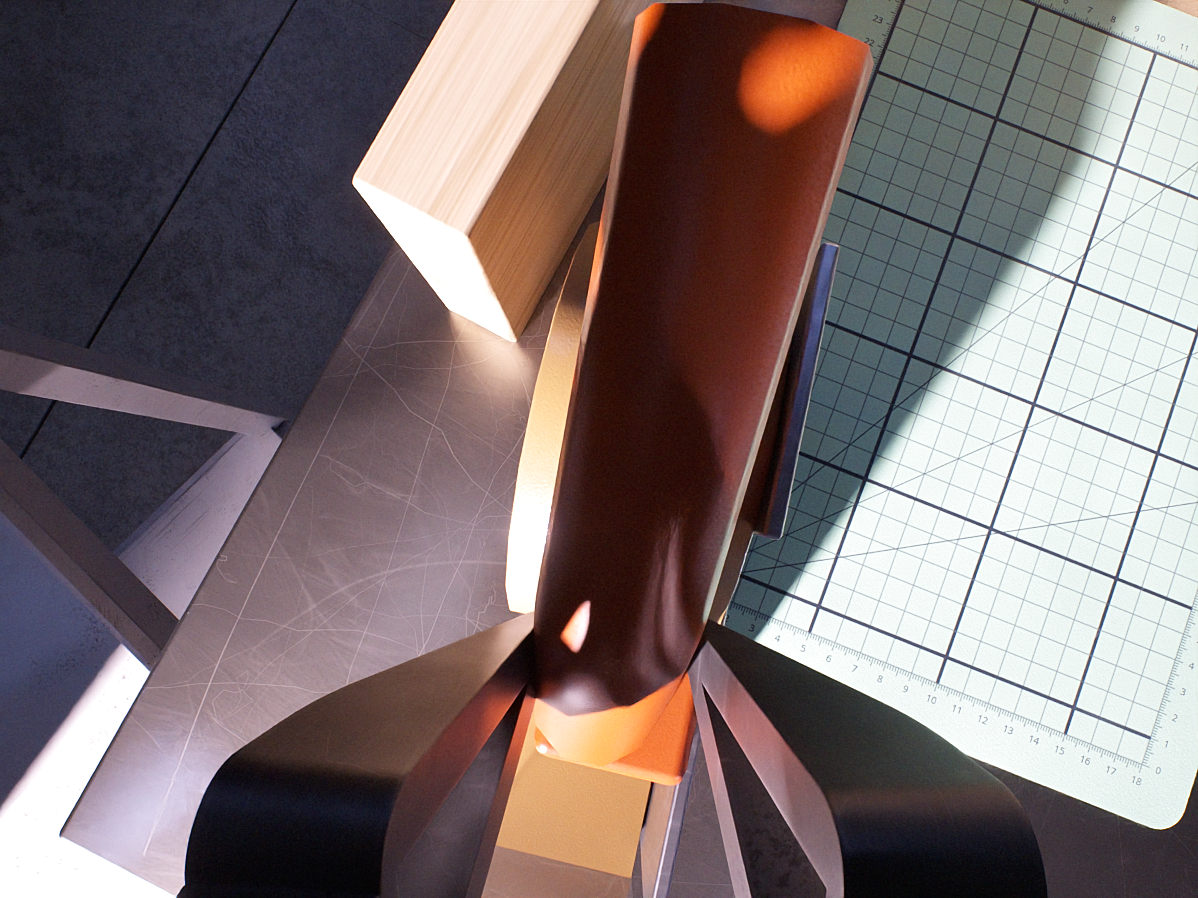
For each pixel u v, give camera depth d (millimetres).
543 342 247
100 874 301
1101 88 257
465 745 87
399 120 148
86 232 1048
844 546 242
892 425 246
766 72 71
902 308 249
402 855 68
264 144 1066
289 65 1076
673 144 75
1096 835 239
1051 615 242
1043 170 254
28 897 300
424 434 243
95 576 331
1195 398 250
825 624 240
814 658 239
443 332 246
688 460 88
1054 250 252
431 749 74
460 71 149
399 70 1081
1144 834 240
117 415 1030
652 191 78
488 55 150
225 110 1068
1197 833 240
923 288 250
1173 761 240
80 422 1027
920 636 240
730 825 103
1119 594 244
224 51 1075
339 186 1064
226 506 809
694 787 237
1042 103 256
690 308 80
